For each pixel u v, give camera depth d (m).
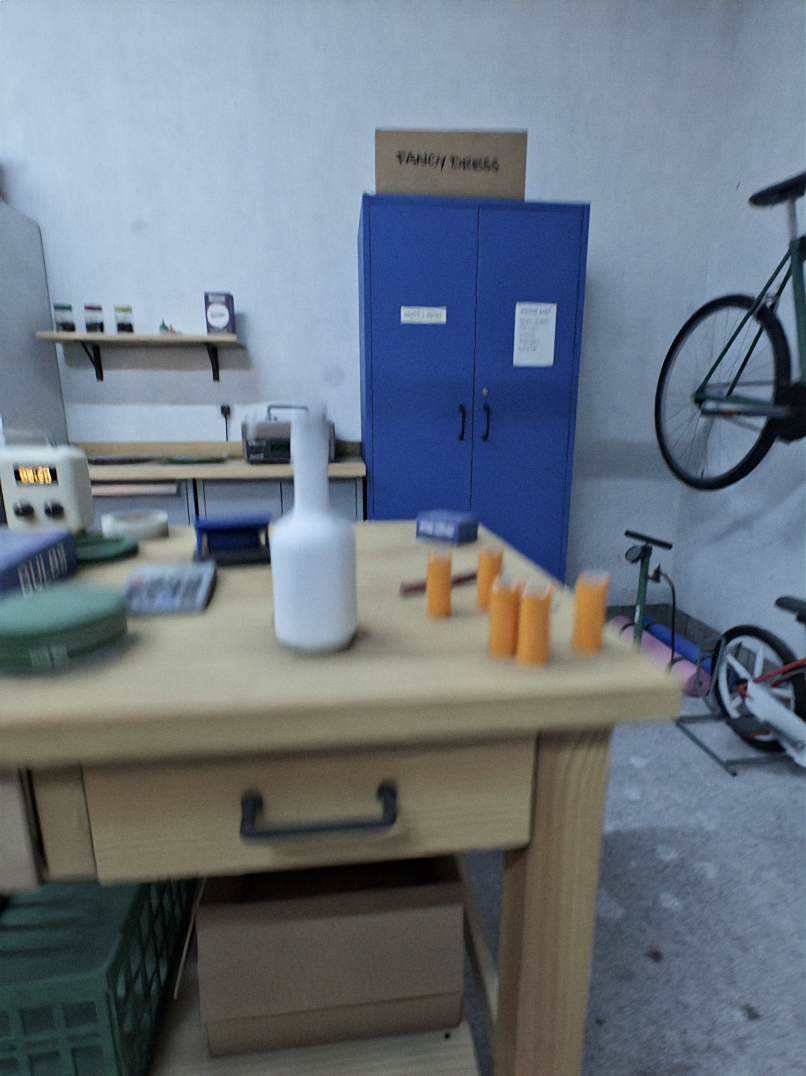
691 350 2.507
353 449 2.408
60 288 2.162
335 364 2.344
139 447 2.305
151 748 0.395
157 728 0.392
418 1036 0.741
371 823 0.410
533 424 2.040
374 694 0.414
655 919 1.176
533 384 2.007
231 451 2.351
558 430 2.056
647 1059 0.920
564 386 2.022
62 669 0.447
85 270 2.158
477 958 0.869
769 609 2.129
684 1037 0.952
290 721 0.403
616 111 2.250
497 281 1.913
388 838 0.461
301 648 0.480
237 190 2.157
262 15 2.040
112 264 2.164
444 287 1.898
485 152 1.843
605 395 2.508
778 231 2.037
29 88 2.008
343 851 0.459
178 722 0.393
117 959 0.615
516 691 0.420
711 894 1.237
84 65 2.012
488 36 2.138
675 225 2.377
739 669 1.832
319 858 0.458
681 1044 0.942
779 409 1.536
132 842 0.435
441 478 2.046
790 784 1.607
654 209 2.352
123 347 2.235
